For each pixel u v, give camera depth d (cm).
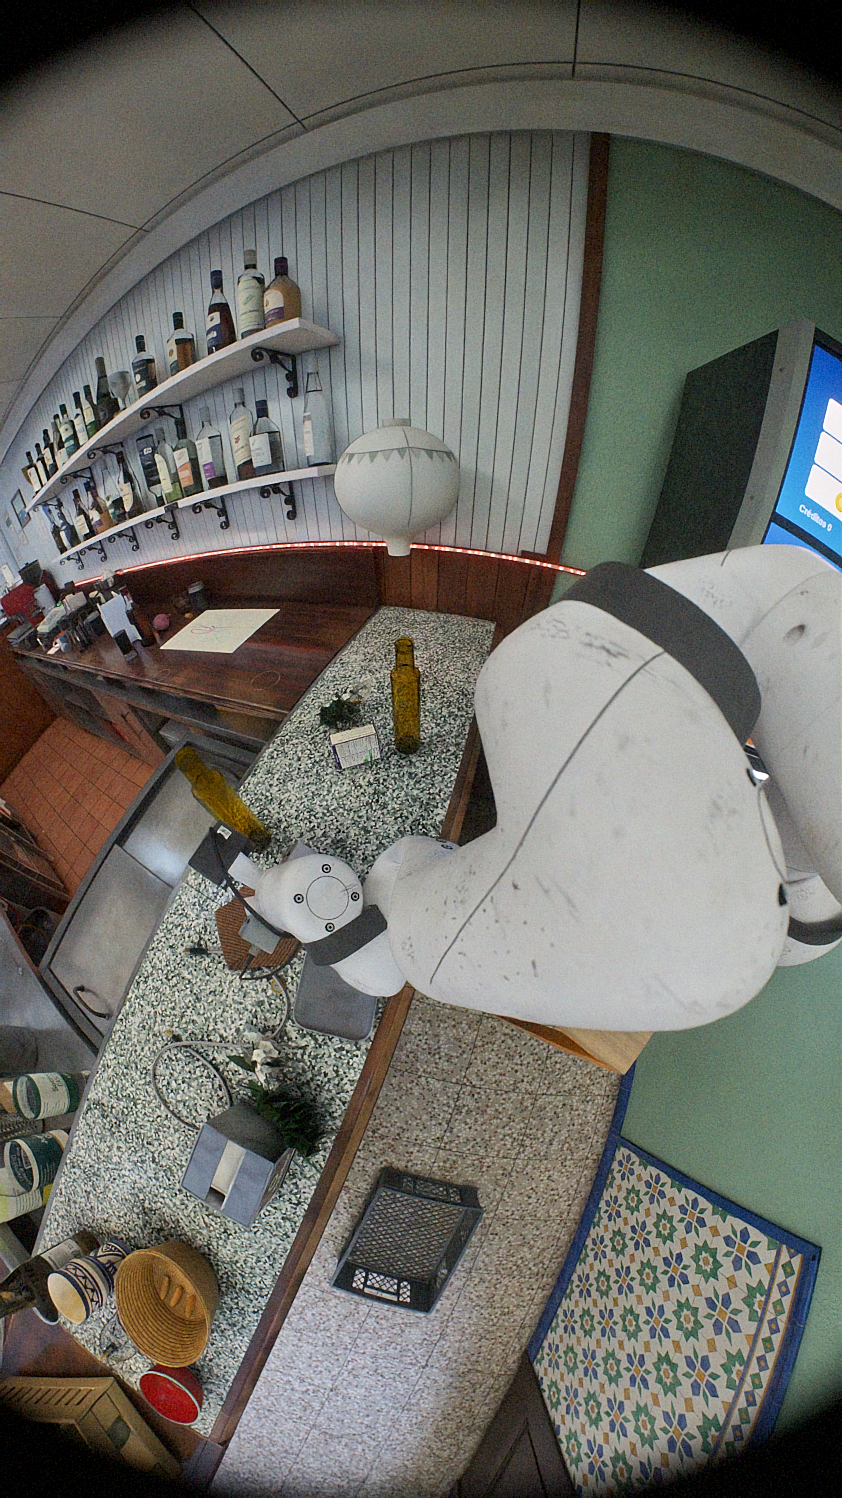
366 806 54.4
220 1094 21.6
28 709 184.8
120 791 169.1
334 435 63.5
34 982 31.4
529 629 9.3
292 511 82.6
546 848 6.8
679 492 42.1
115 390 36.4
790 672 6.3
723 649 6.9
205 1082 22.3
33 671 146.4
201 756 90.5
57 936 43.3
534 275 19.9
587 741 6.7
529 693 8.4
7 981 27.4
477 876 9.4
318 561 95.7
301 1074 26.0
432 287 26.7
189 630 101.9
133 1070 20.0
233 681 78.7
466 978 8.8
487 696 10.4
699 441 30.5
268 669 81.8
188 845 70.4
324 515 84.1
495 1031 98.1
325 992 34.1
